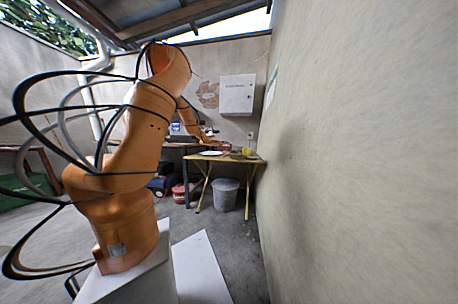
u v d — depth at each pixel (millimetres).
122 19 984
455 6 80
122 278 180
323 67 217
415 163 91
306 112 264
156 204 922
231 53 967
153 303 223
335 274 152
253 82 869
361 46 146
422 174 87
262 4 971
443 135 80
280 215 364
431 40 89
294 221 273
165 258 212
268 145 630
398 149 102
